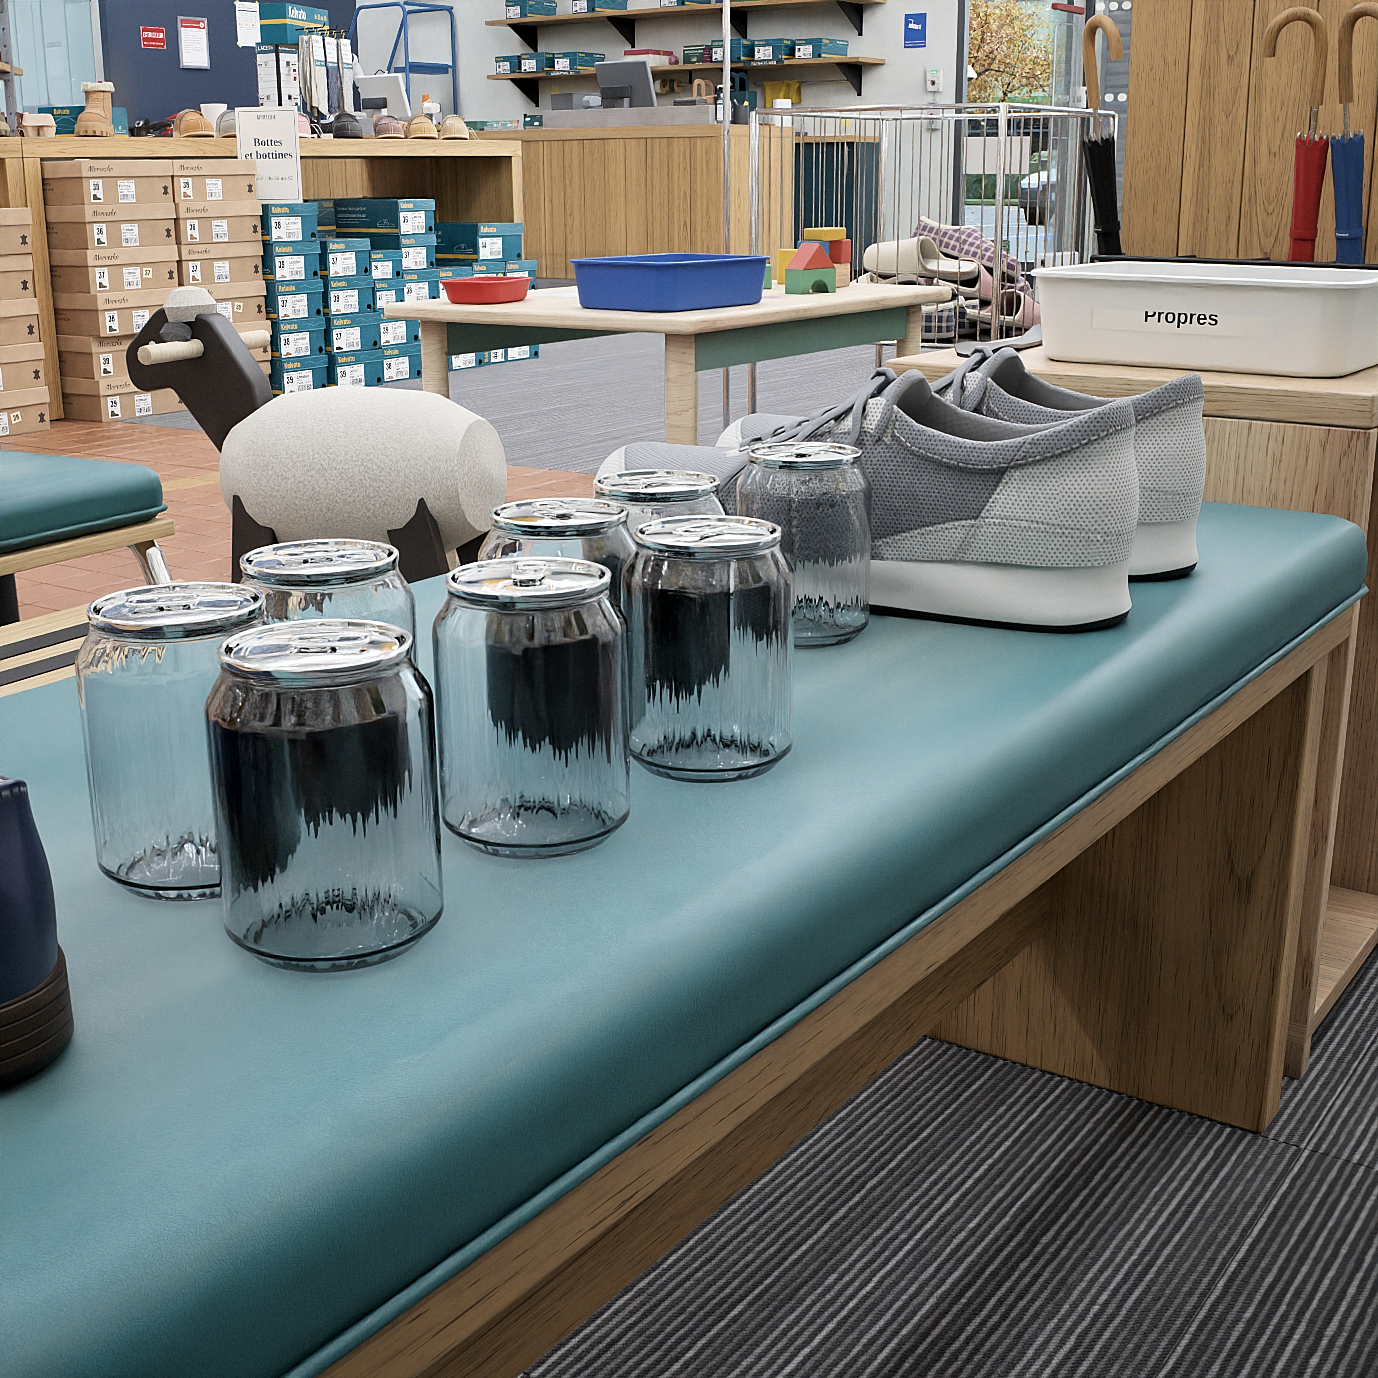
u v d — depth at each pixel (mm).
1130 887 1252
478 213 6576
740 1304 1058
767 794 631
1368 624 1475
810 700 742
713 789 636
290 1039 453
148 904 538
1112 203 3131
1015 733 711
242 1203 387
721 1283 1079
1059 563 837
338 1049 448
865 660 802
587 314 2446
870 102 10662
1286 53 3037
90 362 4910
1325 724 1236
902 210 10716
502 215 6511
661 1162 533
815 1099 1024
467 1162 437
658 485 736
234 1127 411
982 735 701
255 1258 383
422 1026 460
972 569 856
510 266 6342
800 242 2894
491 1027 464
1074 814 752
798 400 5275
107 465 1430
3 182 4746
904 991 660
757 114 3510
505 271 6319
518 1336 809
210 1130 409
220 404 2254
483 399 5352
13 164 4741
